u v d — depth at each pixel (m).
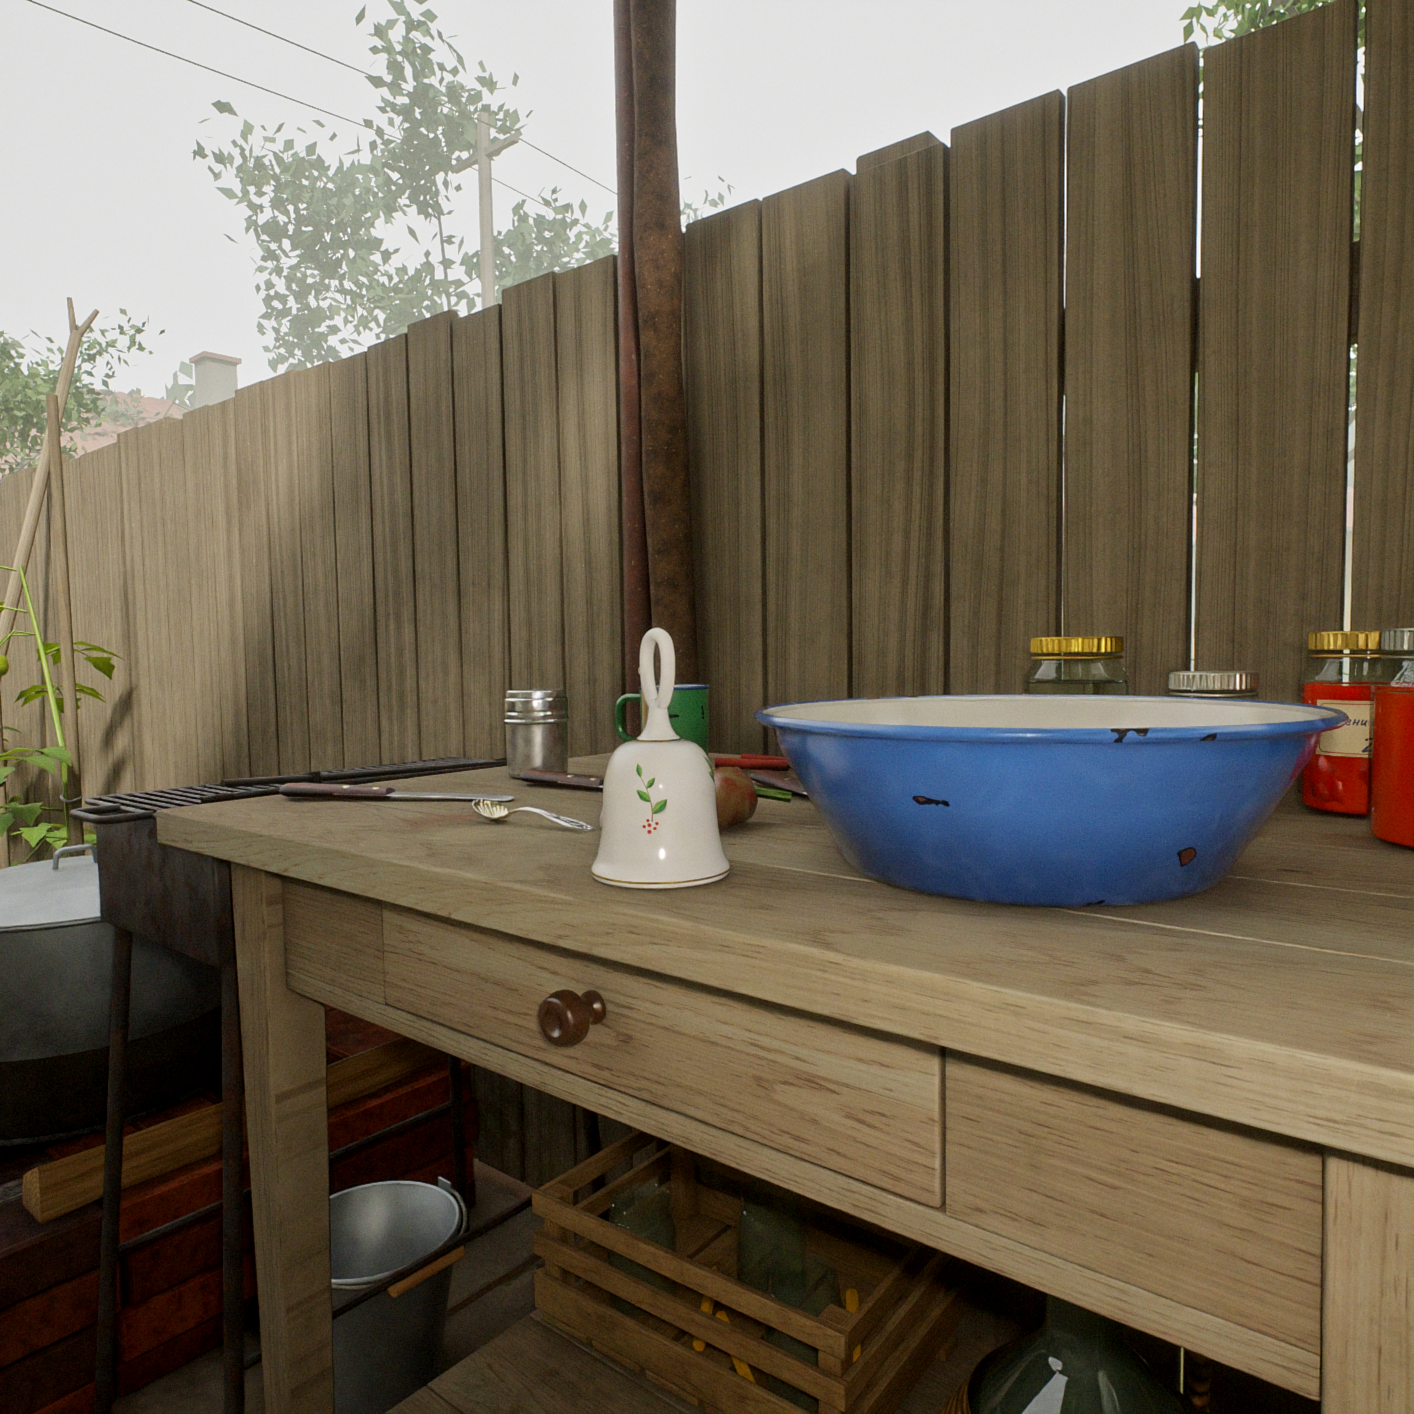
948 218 1.073
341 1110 1.406
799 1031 0.485
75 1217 1.146
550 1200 0.986
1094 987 0.360
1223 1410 0.955
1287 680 0.886
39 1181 1.129
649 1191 1.201
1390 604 0.835
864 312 1.131
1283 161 0.865
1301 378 0.866
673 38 1.196
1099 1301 0.401
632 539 1.320
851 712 0.668
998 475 1.043
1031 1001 0.353
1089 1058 0.341
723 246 1.252
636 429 1.309
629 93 1.282
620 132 1.289
